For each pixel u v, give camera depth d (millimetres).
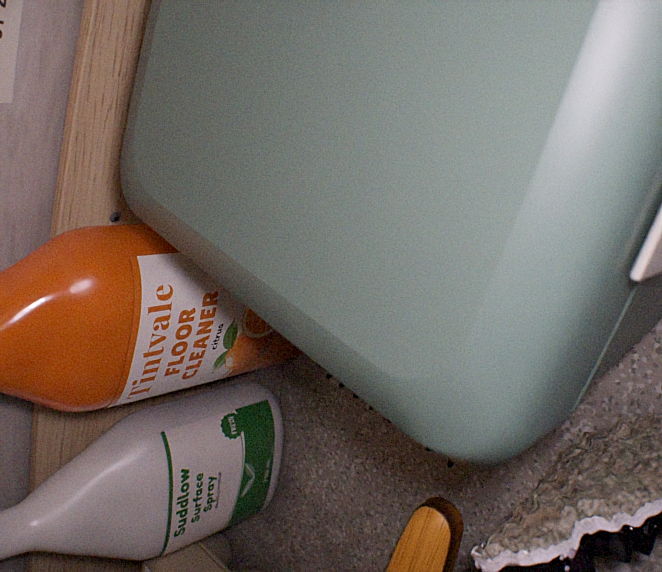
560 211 132
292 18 177
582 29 122
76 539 349
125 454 367
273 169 188
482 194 142
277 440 445
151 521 379
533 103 131
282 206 186
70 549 350
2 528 324
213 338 343
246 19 190
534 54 130
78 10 314
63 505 344
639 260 141
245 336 362
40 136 332
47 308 273
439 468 364
